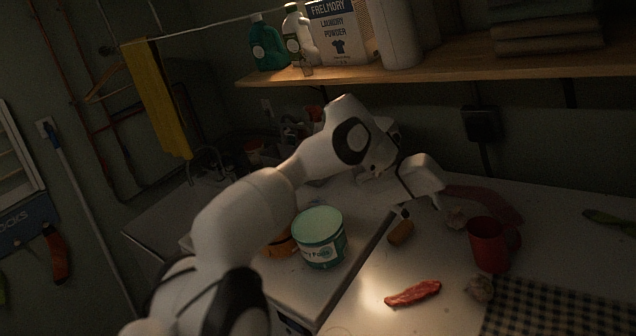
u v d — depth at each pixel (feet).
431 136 4.816
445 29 4.202
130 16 6.759
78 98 6.041
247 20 6.511
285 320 3.268
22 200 5.406
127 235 5.843
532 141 3.991
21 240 5.310
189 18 7.605
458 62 3.282
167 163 6.993
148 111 5.733
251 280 1.664
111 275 6.142
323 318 3.032
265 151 5.518
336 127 2.516
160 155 6.913
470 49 3.494
